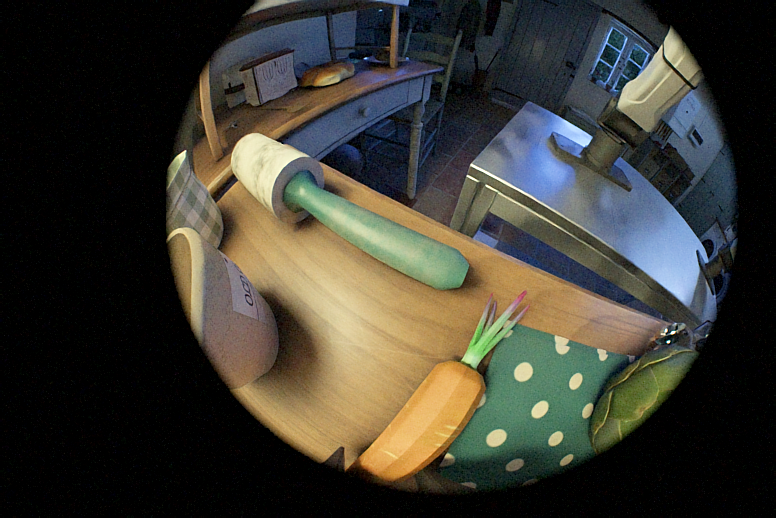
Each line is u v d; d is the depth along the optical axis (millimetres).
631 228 206
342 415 53
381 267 120
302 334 78
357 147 1328
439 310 110
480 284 126
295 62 524
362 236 97
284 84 283
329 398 58
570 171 251
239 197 117
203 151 144
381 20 2130
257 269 90
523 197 198
